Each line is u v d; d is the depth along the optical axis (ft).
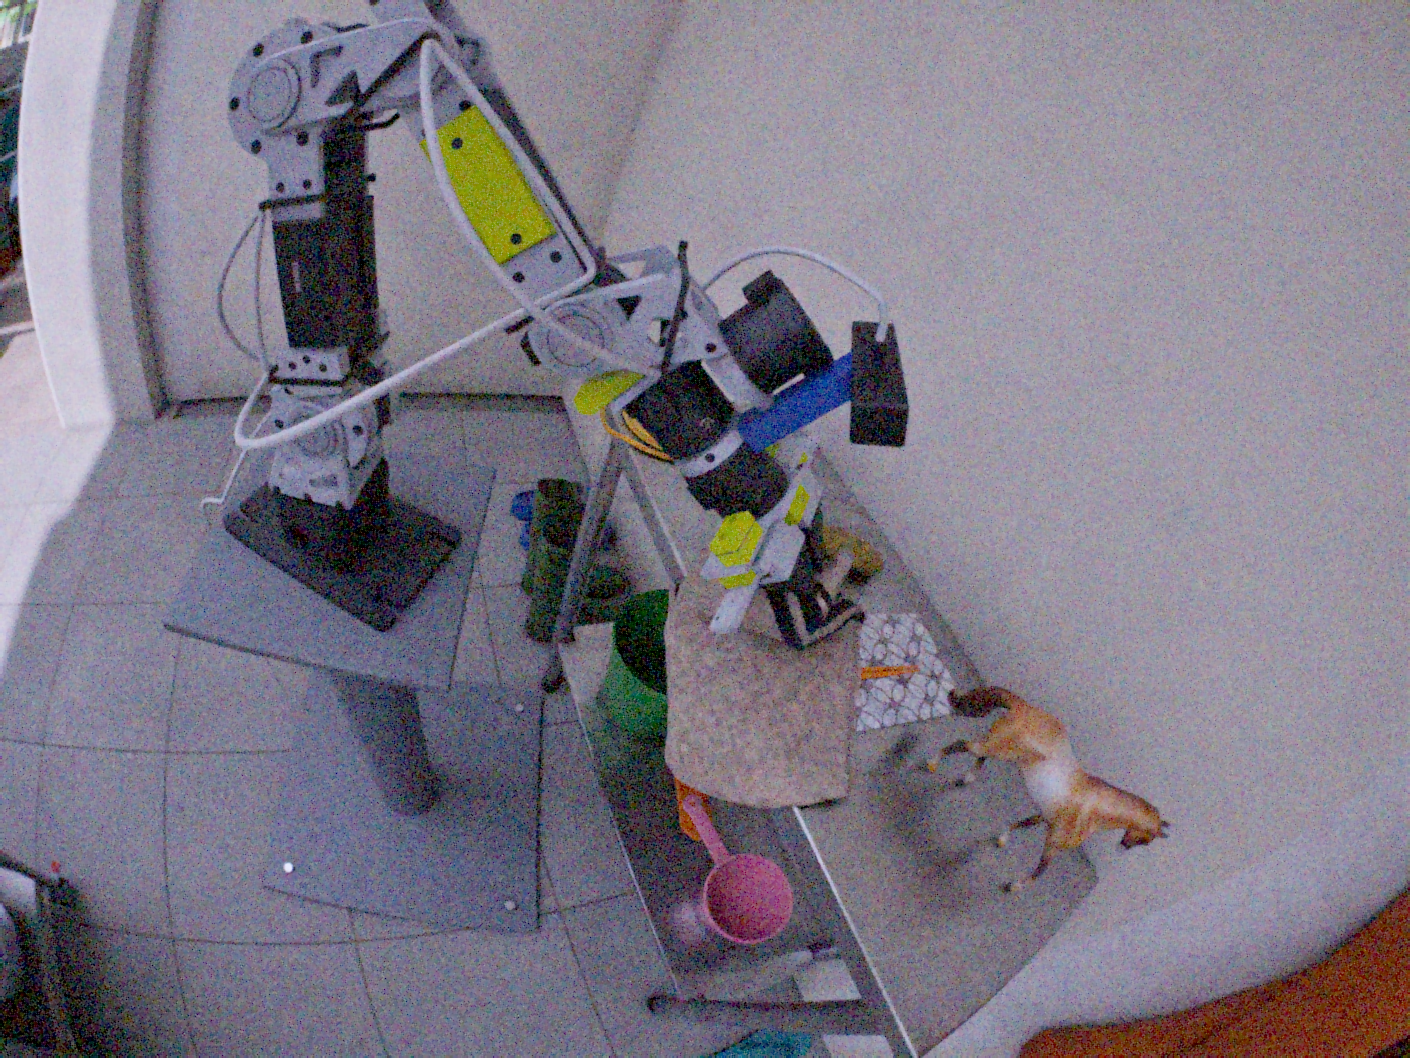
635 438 2.170
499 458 5.562
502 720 3.576
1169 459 1.208
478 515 1.687
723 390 3.416
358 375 1.066
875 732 1.505
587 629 3.575
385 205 4.205
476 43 0.685
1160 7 0.727
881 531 2.322
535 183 0.729
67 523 2.844
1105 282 1.315
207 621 1.070
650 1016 2.431
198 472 3.945
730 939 2.375
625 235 4.817
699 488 1.190
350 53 0.534
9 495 2.526
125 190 2.405
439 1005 2.092
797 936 2.466
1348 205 0.472
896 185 2.035
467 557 1.556
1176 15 0.693
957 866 1.230
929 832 1.295
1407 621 0.478
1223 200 0.866
